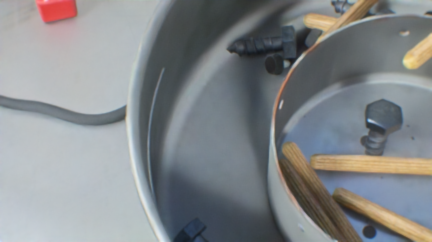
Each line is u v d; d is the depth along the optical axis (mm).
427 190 437
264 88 468
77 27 496
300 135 453
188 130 457
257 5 469
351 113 458
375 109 422
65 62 485
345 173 442
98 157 455
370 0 471
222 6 444
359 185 439
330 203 423
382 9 490
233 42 478
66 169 453
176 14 402
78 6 503
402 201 434
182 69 442
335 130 454
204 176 444
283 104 421
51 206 443
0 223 439
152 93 398
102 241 433
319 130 454
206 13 434
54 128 465
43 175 451
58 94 475
